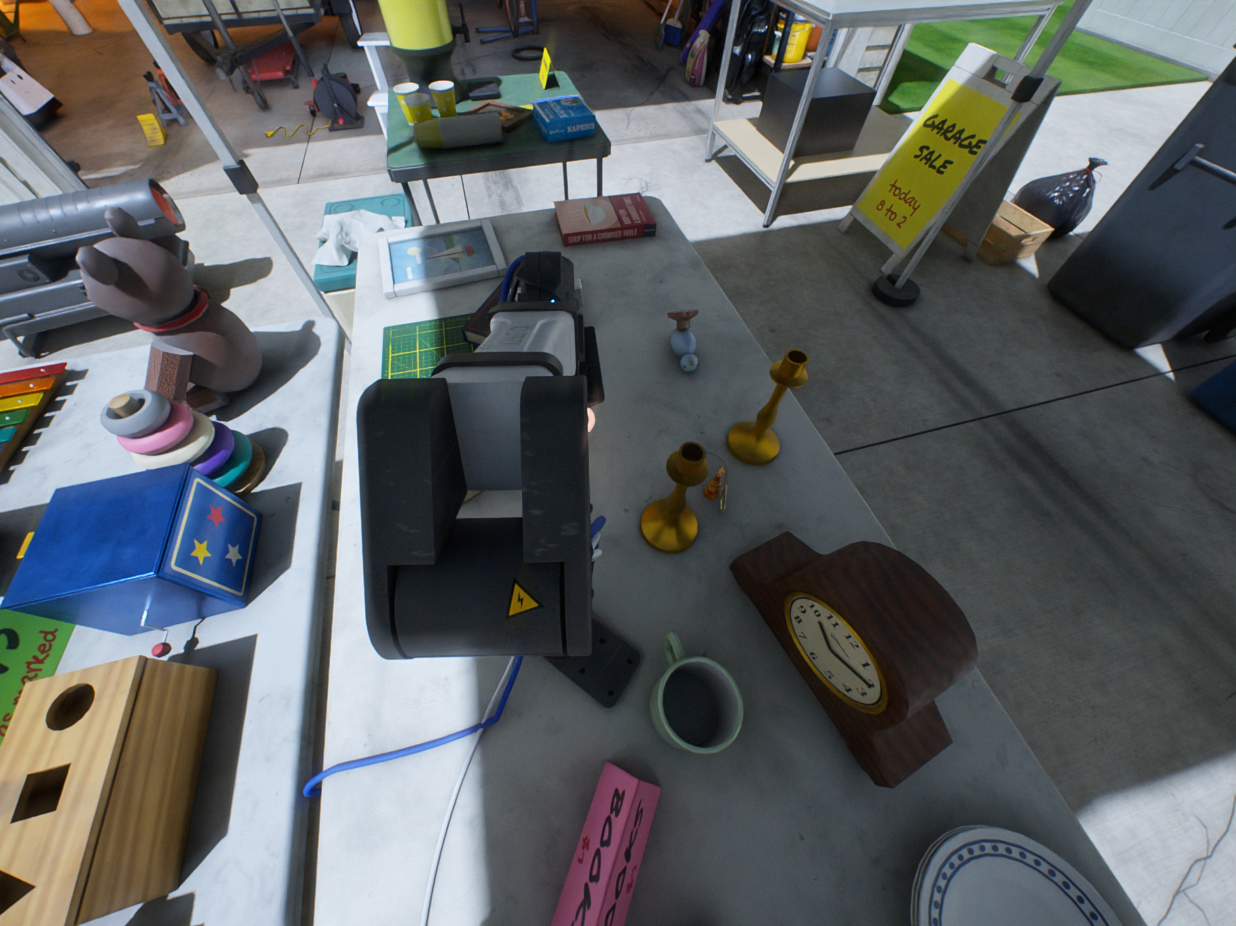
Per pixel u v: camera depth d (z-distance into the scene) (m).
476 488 0.214
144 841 0.389
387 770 0.461
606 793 0.427
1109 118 3.275
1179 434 1.622
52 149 2.412
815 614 0.420
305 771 0.481
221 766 0.462
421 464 0.168
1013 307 2.029
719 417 0.725
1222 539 1.389
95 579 0.433
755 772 0.460
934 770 0.461
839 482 0.656
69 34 4.506
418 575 0.174
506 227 1.046
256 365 0.729
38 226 1.619
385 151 2.927
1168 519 1.428
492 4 5.082
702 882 0.413
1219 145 1.459
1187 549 1.371
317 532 0.614
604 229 0.987
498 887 0.411
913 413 1.676
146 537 0.458
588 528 0.171
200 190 2.640
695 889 0.410
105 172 2.777
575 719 0.487
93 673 0.414
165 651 0.497
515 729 0.482
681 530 0.592
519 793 0.451
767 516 0.625
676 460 0.475
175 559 0.465
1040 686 1.158
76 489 0.489
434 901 0.406
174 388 0.630
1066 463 1.550
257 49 3.073
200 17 3.211
